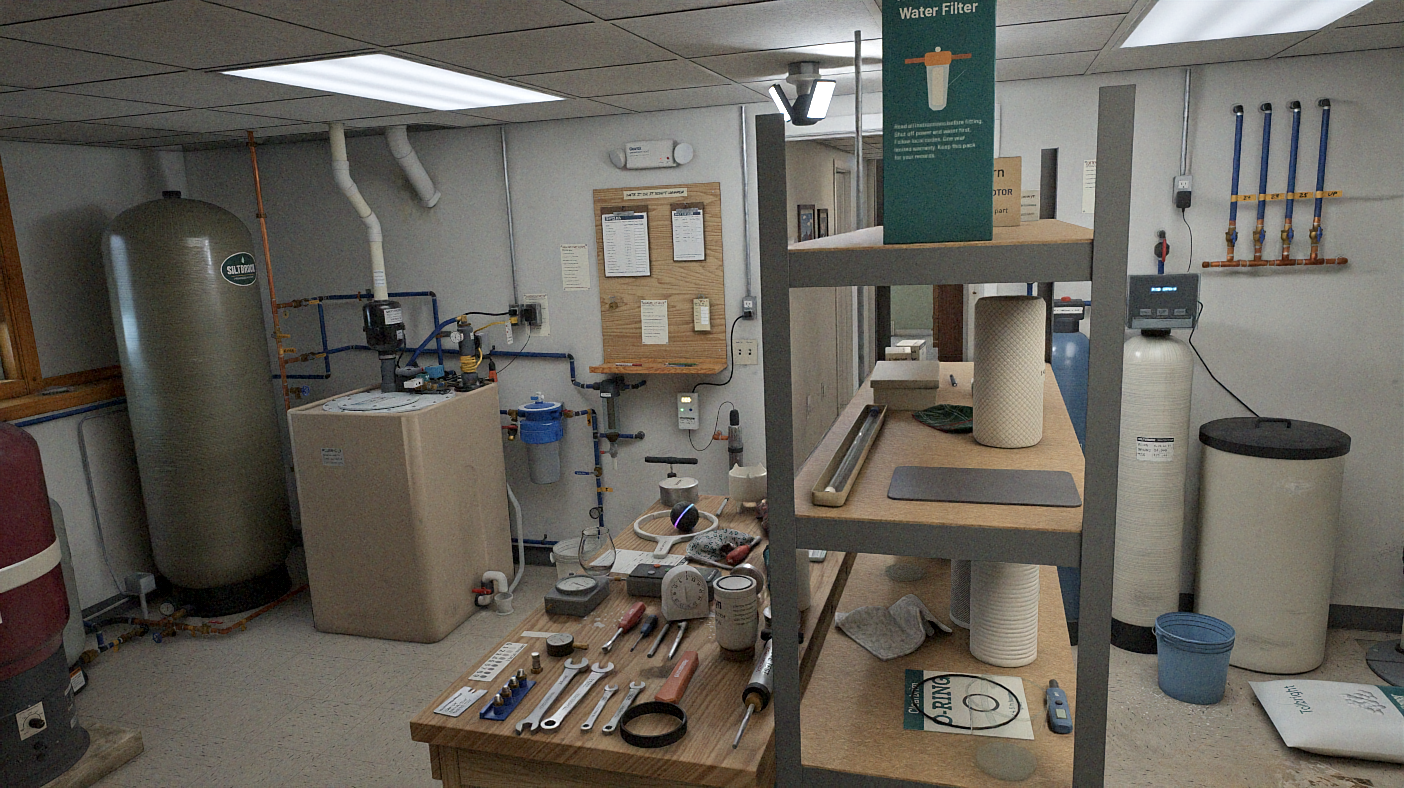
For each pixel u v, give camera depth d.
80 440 4.114
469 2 1.922
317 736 3.186
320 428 3.797
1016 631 1.568
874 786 1.307
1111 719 3.060
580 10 2.030
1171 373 3.273
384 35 2.207
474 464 4.109
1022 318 1.492
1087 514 1.140
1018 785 1.262
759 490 2.500
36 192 4.109
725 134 3.960
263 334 4.287
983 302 1.526
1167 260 3.541
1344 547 3.555
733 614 1.665
